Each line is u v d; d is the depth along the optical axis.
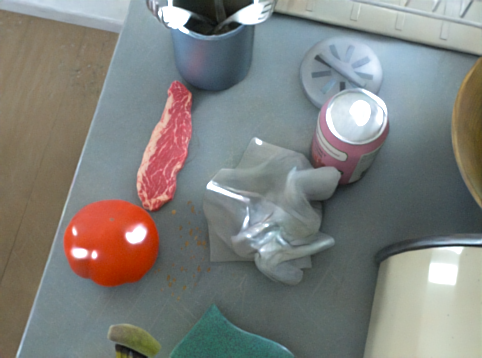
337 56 0.815
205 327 0.713
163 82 0.822
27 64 1.836
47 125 1.787
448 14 0.846
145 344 0.660
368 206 0.781
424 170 0.794
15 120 1.790
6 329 1.637
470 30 0.841
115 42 1.859
